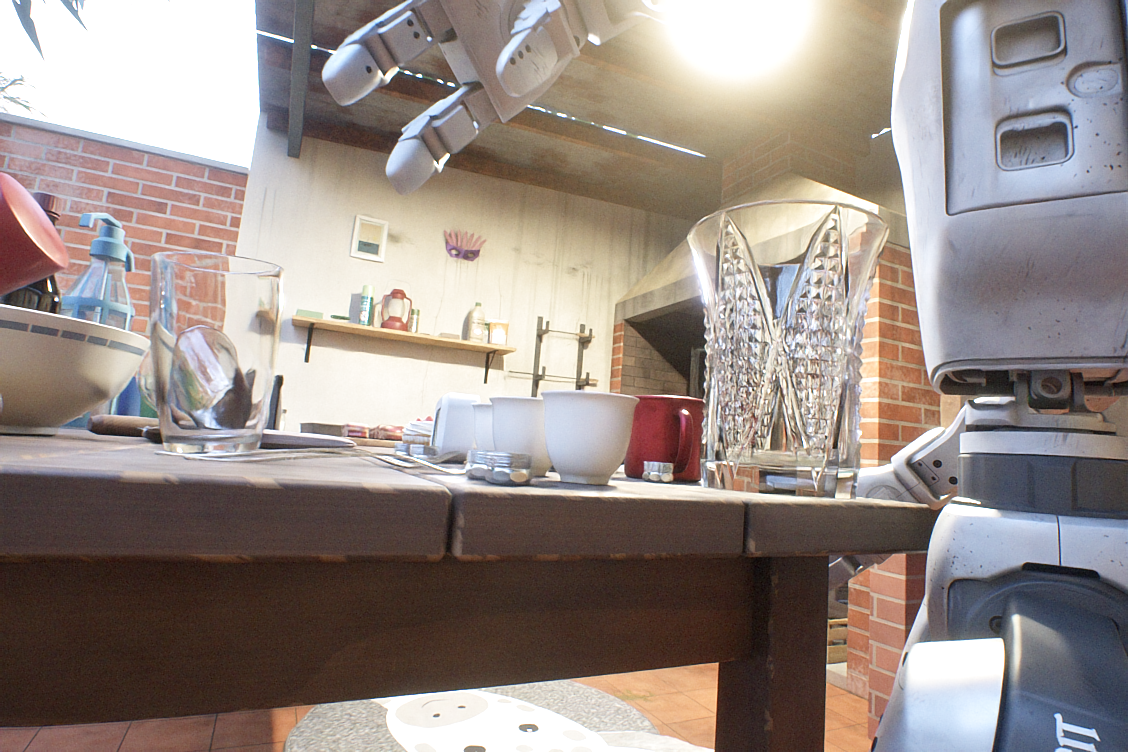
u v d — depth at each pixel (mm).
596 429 398
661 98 3052
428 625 343
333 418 3272
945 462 538
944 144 343
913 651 272
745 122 3253
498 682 357
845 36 2526
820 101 3013
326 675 317
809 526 387
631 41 2598
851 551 404
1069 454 317
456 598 351
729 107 2926
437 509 283
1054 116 300
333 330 3283
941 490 546
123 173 2930
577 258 4039
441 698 1826
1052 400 345
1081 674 234
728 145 3525
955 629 317
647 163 3789
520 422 475
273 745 1501
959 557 318
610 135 3392
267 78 2924
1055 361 309
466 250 3666
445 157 383
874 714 1779
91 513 224
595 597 391
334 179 3384
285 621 310
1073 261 293
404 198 3554
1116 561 282
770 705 425
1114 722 215
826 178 3286
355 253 3379
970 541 316
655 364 4067
